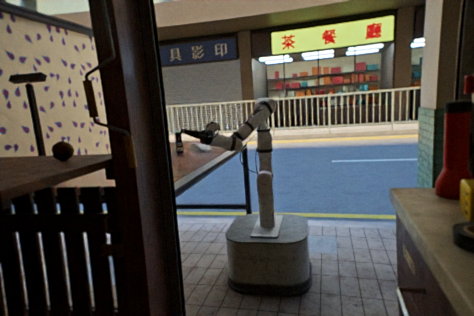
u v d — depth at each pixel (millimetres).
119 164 1147
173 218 1298
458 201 633
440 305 473
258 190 2062
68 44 2061
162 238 1306
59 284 1385
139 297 1217
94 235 1311
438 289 475
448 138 643
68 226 1311
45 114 1874
